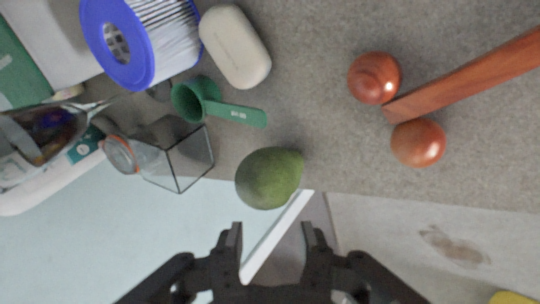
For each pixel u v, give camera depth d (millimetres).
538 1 201
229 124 422
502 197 282
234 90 383
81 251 628
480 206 298
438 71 254
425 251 1542
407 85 273
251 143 419
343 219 1724
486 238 1327
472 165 280
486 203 293
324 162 371
